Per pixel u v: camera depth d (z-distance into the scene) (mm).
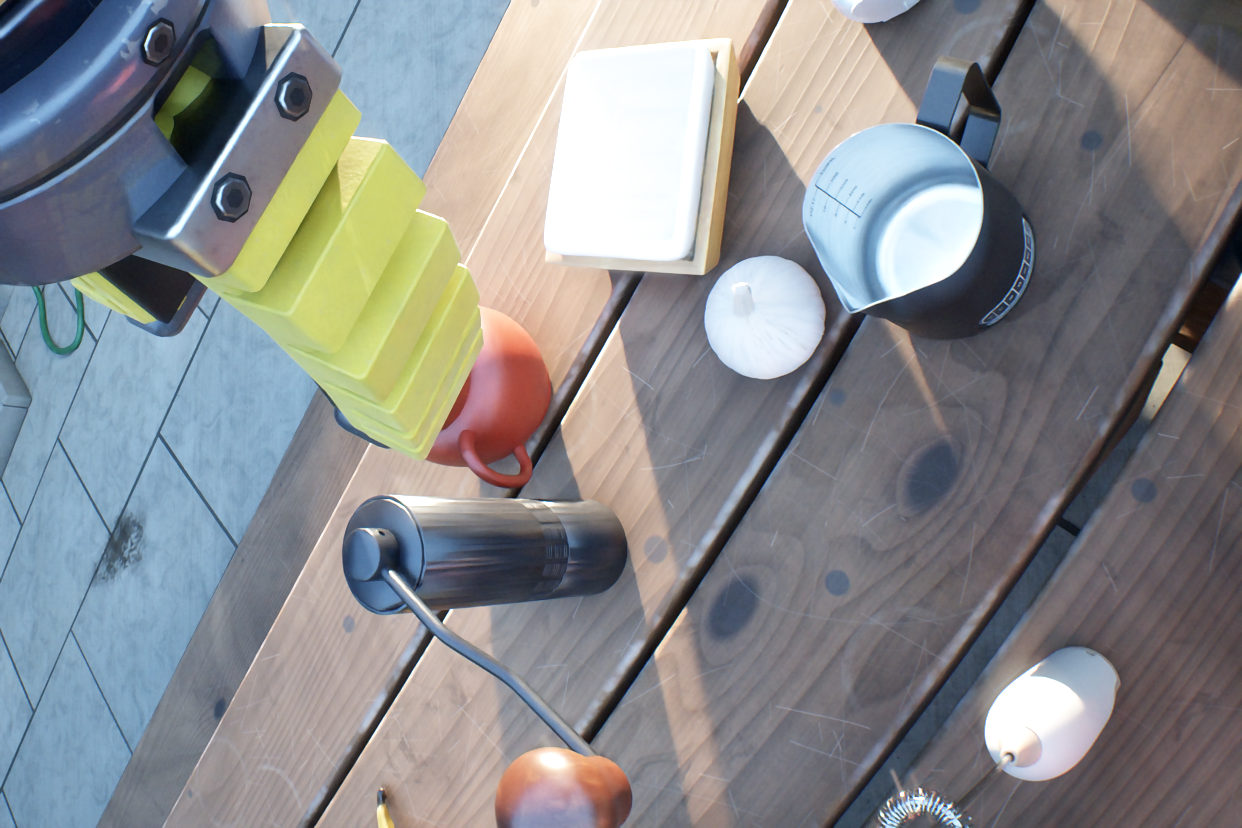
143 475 2226
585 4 1000
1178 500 331
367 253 109
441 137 1742
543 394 538
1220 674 307
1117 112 373
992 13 420
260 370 1984
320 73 98
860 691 404
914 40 446
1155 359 357
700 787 446
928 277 421
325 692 643
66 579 2397
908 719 390
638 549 502
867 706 400
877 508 417
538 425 563
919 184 427
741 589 456
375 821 588
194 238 91
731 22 523
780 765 421
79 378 2540
